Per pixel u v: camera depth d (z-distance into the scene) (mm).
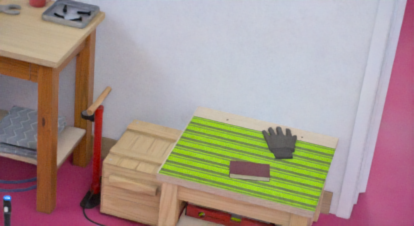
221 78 4423
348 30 4136
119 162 4271
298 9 4157
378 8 4036
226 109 4492
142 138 4458
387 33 4091
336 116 4345
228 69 4390
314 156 4204
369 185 4829
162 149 4394
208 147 4186
